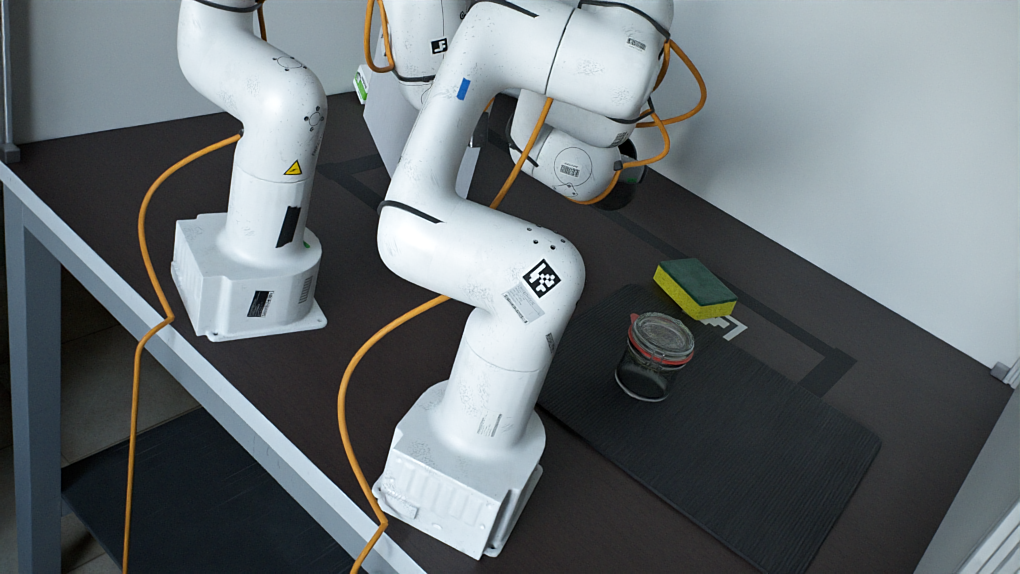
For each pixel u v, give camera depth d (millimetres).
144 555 1366
